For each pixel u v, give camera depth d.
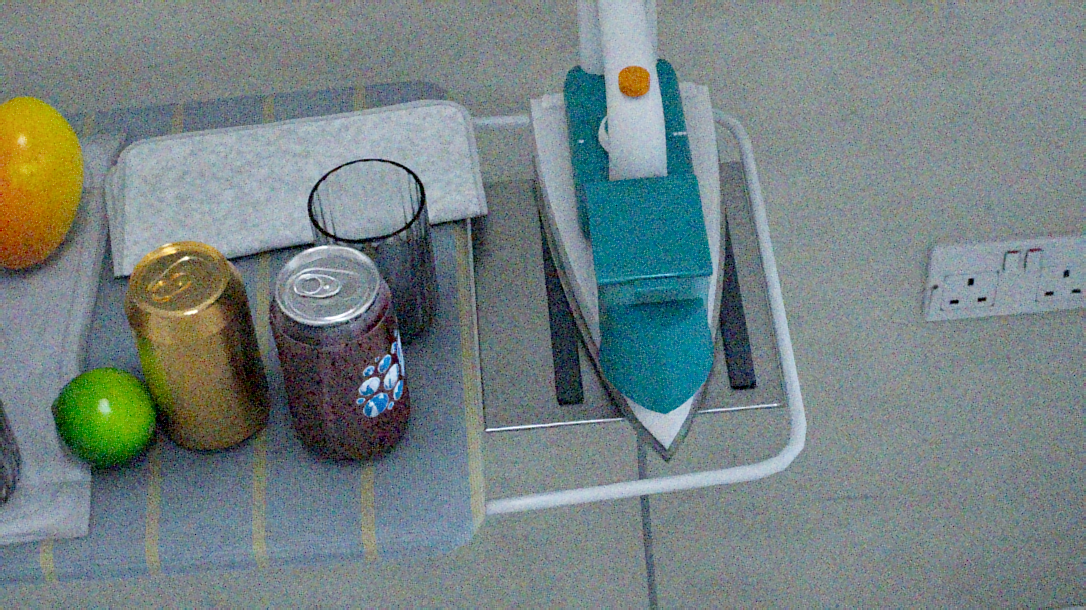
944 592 1.941
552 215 1.271
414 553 1.140
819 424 1.727
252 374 1.148
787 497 1.803
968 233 1.561
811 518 1.830
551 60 1.402
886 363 1.673
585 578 1.875
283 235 1.267
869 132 1.474
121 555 1.131
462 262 1.262
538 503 1.161
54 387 1.209
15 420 1.194
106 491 1.158
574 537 1.825
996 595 1.953
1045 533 1.879
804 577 1.901
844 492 1.804
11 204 1.215
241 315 1.115
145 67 1.379
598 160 1.246
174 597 1.857
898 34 1.404
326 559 1.139
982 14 1.394
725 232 1.286
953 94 1.450
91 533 1.140
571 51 1.397
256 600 1.868
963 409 1.727
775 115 1.455
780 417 1.716
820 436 1.740
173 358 1.107
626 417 1.191
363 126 1.337
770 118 1.457
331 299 1.086
